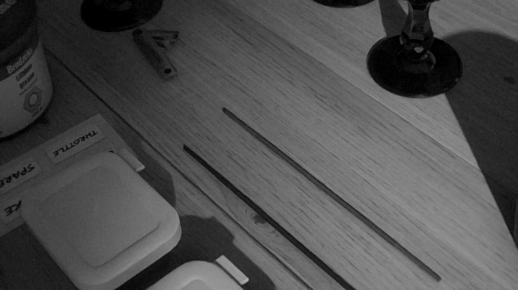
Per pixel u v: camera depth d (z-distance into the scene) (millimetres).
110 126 616
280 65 650
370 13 688
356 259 514
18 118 606
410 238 521
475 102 603
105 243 486
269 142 592
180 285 459
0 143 614
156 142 601
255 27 687
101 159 532
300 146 586
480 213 530
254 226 539
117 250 481
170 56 669
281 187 561
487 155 565
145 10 709
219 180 568
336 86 628
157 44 676
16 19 583
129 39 690
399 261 510
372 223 529
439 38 658
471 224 525
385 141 583
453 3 690
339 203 544
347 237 526
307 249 522
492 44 648
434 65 626
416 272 503
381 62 635
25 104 604
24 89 596
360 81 629
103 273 468
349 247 521
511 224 521
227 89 635
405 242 519
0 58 558
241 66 653
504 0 688
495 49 644
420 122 593
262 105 619
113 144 602
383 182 556
